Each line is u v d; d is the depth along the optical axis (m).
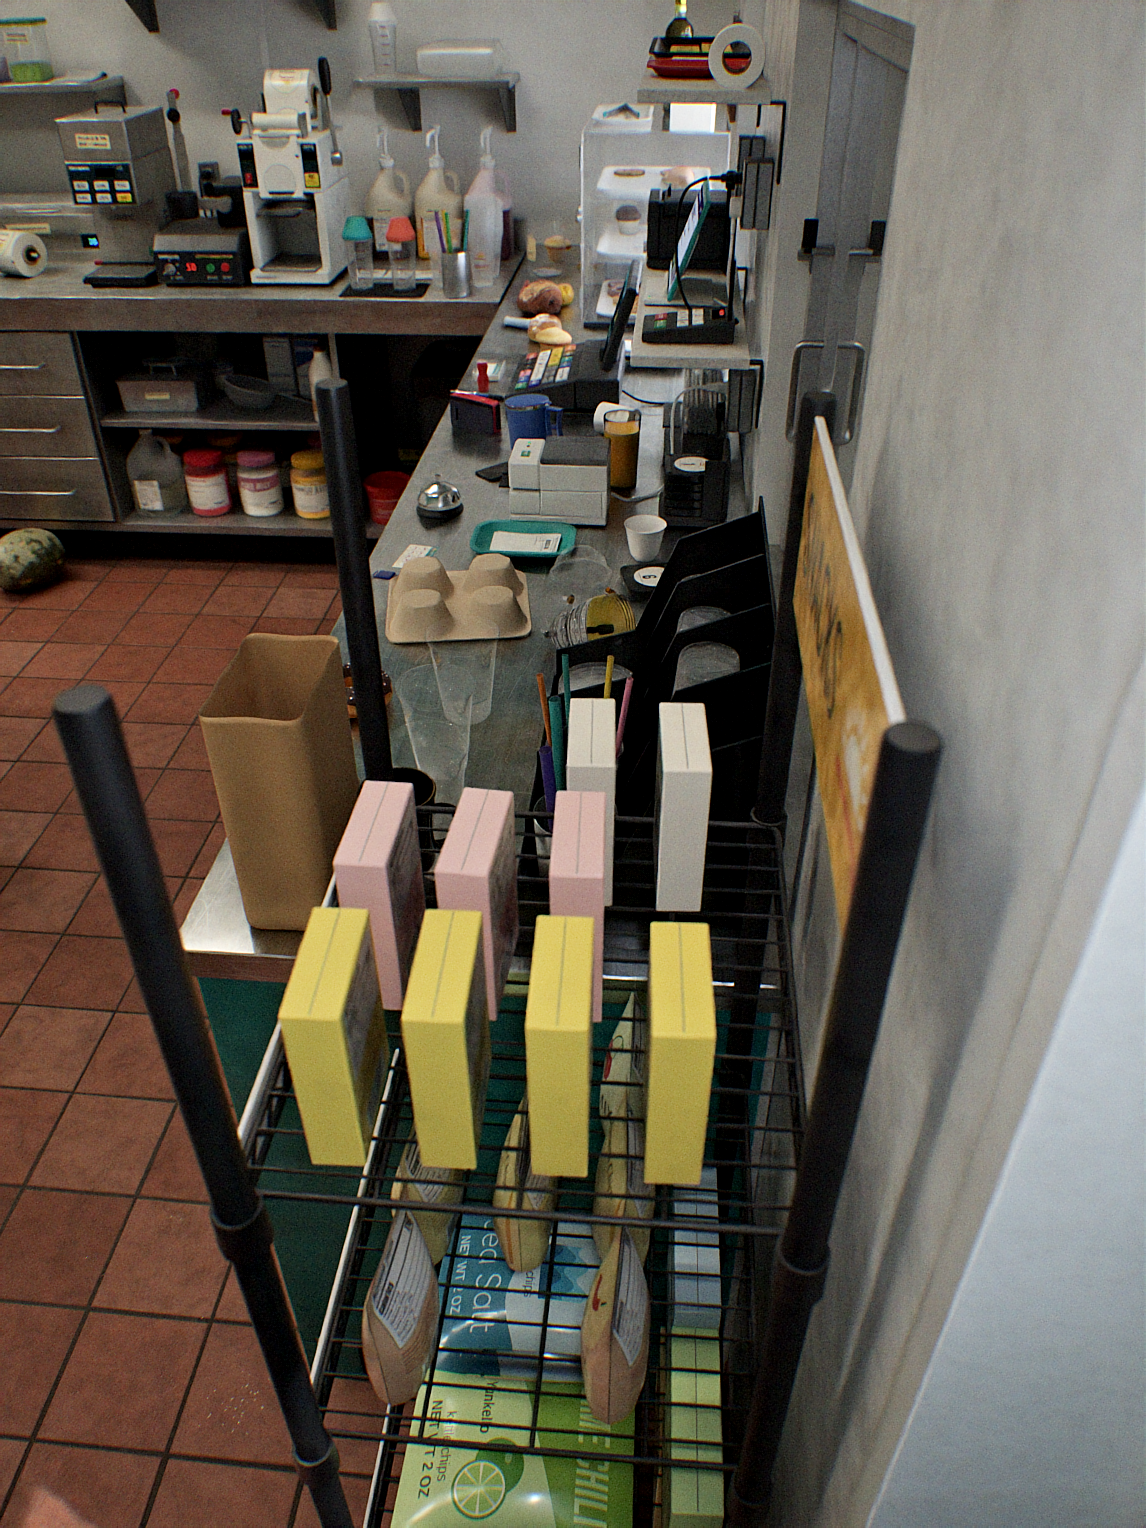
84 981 2.401
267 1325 0.742
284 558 3.986
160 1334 1.791
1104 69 0.397
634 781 1.210
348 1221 1.479
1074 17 0.429
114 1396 1.712
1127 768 0.323
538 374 2.566
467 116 3.677
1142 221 0.360
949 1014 0.551
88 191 3.390
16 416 3.680
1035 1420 0.520
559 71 3.580
